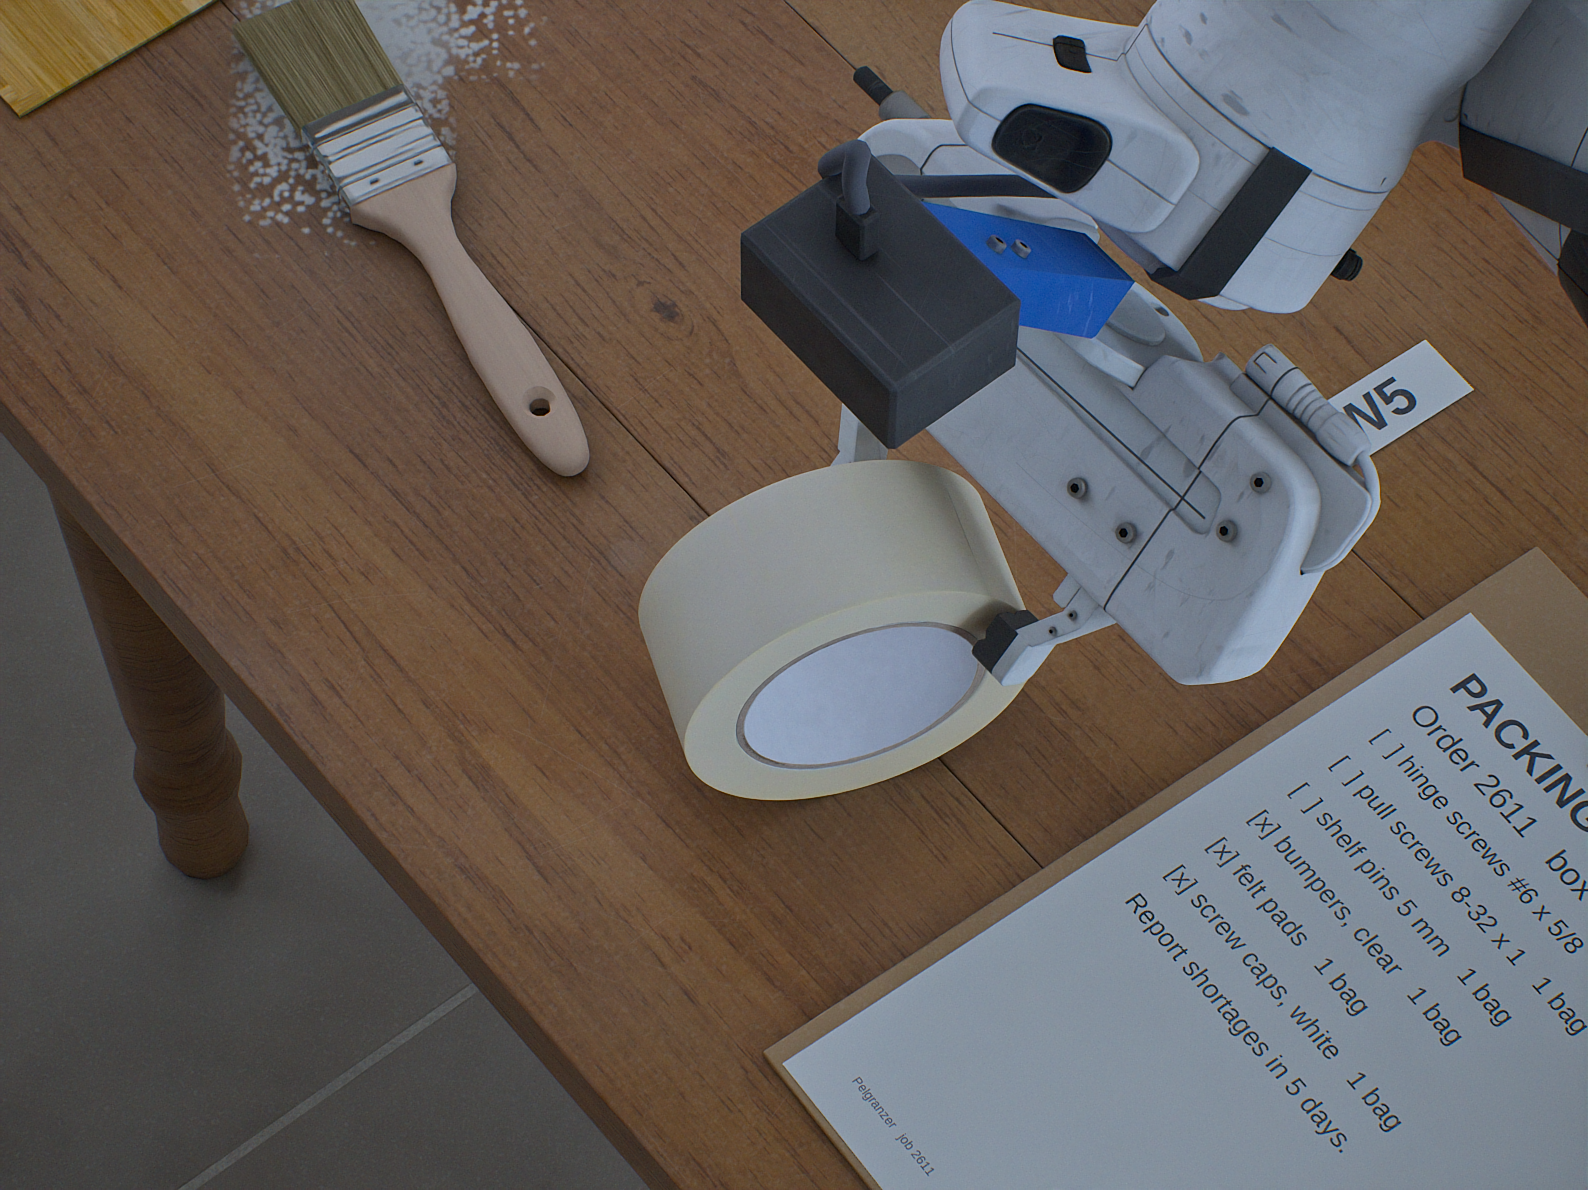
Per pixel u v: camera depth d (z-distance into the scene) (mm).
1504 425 1475
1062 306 1239
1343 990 1359
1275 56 1221
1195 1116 1336
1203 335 1493
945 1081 1342
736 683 1318
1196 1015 1354
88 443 1466
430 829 1390
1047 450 1296
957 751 1407
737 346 1489
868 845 1388
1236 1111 1337
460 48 1556
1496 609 1433
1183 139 1230
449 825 1391
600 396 1478
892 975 1361
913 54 1556
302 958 2212
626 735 1409
